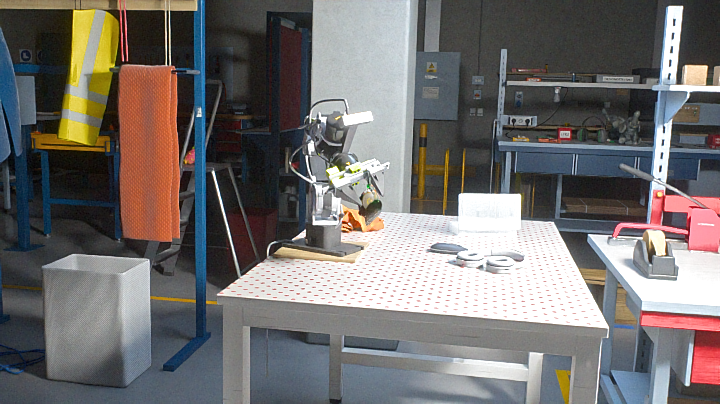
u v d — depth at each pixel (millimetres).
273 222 4785
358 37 3190
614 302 2670
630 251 2447
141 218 3183
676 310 1849
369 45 3187
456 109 9084
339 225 1999
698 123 5773
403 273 1793
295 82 5516
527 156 5441
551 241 2244
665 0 8605
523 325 1442
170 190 3149
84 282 2849
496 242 2205
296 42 5483
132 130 3125
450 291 1641
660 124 2640
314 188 1969
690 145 5586
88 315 2868
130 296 2893
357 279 1723
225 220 4100
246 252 4661
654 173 2668
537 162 5435
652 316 1867
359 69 3211
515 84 5779
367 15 3170
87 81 3284
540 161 5430
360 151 3265
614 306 2673
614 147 5293
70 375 2920
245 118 8996
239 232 4640
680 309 1847
